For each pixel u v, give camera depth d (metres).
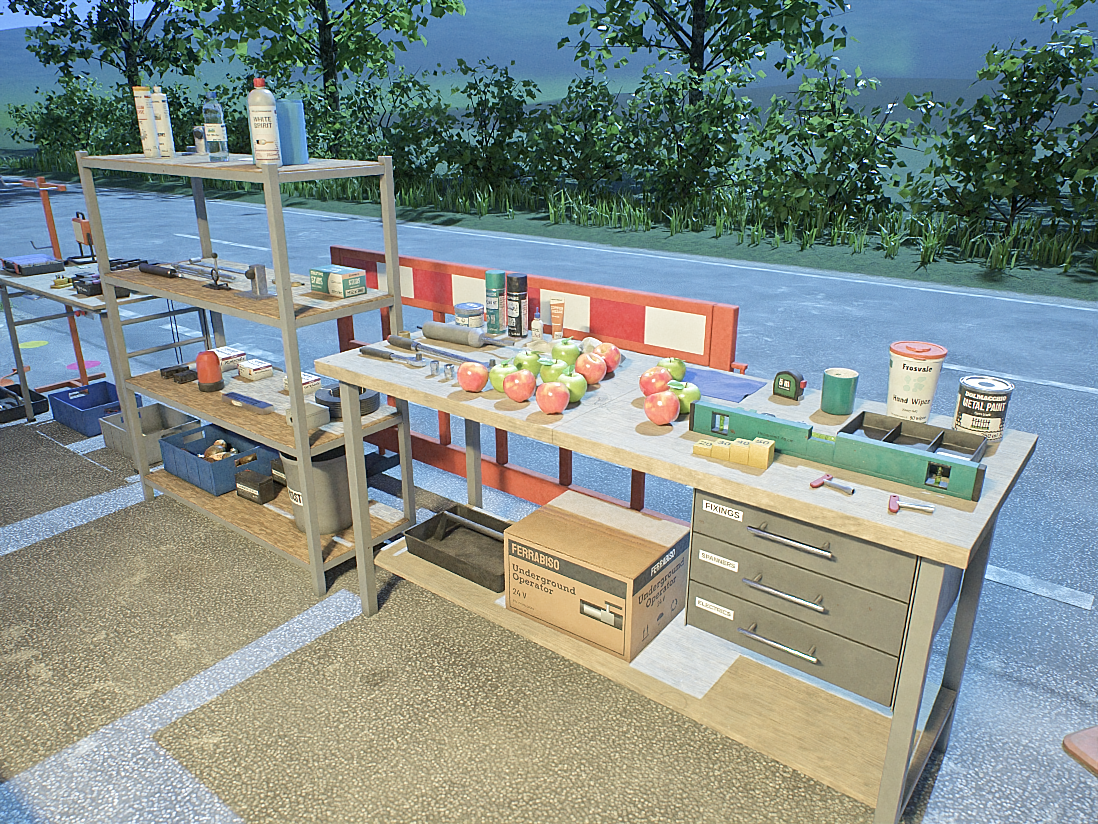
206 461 3.203
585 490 3.063
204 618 2.682
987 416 1.756
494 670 2.430
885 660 1.568
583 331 2.829
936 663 2.453
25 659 2.486
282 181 2.336
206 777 2.047
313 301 2.673
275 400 3.042
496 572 2.558
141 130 2.907
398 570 2.578
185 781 2.035
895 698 1.585
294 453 2.631
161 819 1.927
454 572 2.551
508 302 2.547
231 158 2.866
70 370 5.208
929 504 1.508
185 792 2.002
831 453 1.661
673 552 2.227
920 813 1.935
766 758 2.099
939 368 1.821
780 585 1.668
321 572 2.774
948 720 2.075
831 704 1.996
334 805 1.963
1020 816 1.926
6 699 2.319
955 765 2.075
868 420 1.853
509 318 2.562
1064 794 1.986
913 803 1.963
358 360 2.372
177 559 3.031
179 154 3.116
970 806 1.954
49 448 4.021
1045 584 2.812
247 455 3.307
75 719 2.242
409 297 3.339
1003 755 2.106
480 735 2.179
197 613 2.708
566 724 2.217
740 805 1.959
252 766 2.080
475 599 2.426
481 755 2.112
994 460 1.692
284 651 2.518
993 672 2.413
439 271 3.188
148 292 2.940
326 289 2.754
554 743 2.151
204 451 3.590
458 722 2.226
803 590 1.637
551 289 2.865
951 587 1.847
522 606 2.331
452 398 2.062
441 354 2.370
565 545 2.206
